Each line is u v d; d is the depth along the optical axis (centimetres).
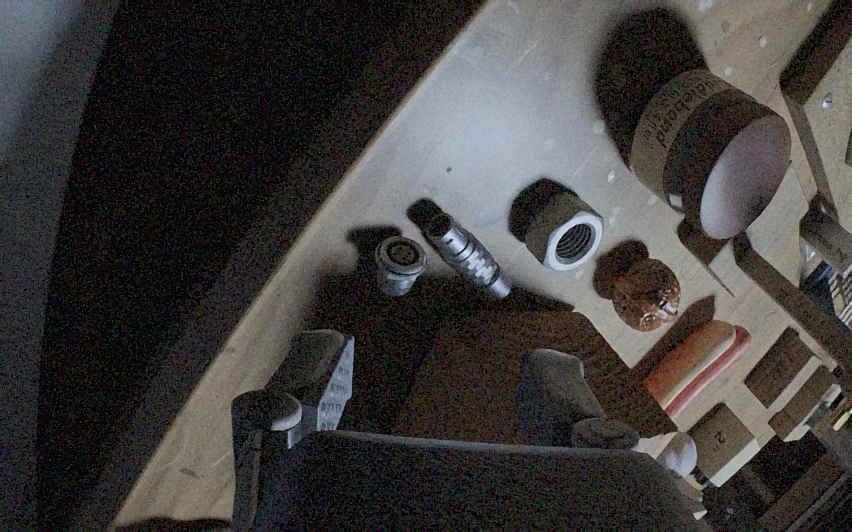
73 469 105.0
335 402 11.9
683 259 34.0
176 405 24.7
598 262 30.4
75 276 101.8
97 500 29.2
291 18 69.3
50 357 109.0
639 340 37.4
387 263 22.4
